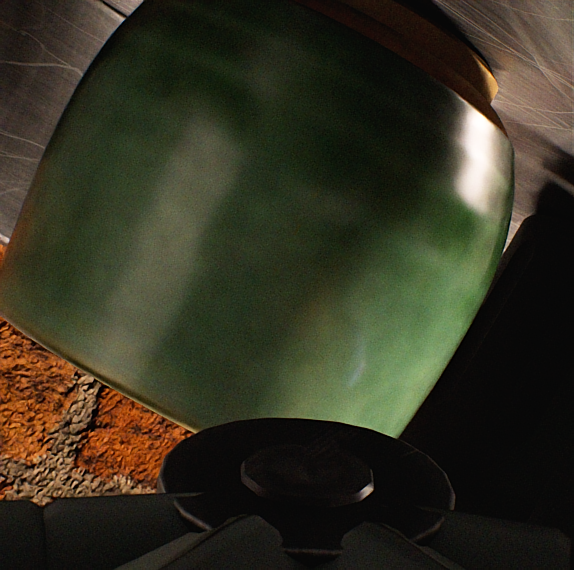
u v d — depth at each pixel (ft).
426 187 0.600
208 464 0.275
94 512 0.255
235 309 0.584
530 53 0.610
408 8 0.628
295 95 0.586
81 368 0.597
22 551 0.246
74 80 1.156
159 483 0.268
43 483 1.359
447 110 0.611
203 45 0.603
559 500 0.803
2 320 1.271
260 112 0.585
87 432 1.373
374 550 0.245
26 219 0.647
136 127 0.603
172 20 0.621
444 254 0.614
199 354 0.586
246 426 0.293
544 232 0.996
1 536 0.247
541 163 0.845
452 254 0.618
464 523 0.261
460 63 0.644
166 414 0.589
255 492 0.265
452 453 0.961
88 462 1.385
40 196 0.640
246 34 0.599
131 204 0.594
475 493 0.932
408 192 0.596
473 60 0.648
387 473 0.277
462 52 0.642
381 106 0.592
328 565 0.246
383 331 0.607
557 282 0.963
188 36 0.609
